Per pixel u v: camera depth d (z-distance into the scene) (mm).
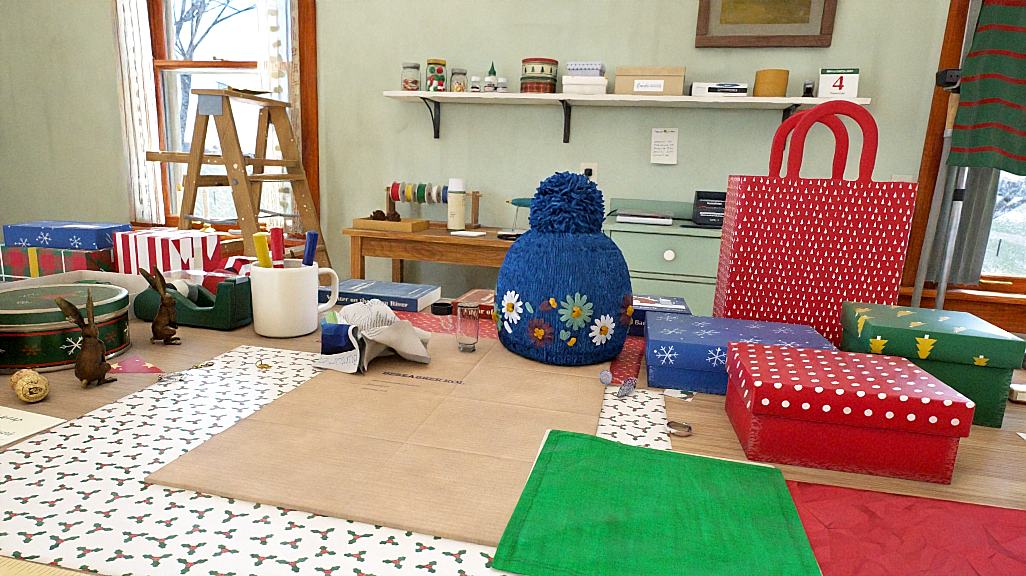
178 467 427
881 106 2142
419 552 351
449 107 2502
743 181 763
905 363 535
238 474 421
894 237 741
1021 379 730
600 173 2409
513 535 361
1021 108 1782
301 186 2565
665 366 634
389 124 2576
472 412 545
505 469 445
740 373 518
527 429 515
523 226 2522
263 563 336
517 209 2322
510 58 2408
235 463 436
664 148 2335
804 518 406
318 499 394
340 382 604
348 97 2596
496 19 2393
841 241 754
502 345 756
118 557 336
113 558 335
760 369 499
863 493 442
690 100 2105
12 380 543
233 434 481
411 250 2176
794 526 392
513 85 2425
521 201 2284
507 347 734
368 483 417
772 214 763
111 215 2996
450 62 2467
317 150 2661
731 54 2222
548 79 2245
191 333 760
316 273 773
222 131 2181
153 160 2293
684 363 626
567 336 663
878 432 463
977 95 1791
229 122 2170
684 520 392
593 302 662
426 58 2487
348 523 376
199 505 388
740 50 2212
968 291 2173
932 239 1986
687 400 608
